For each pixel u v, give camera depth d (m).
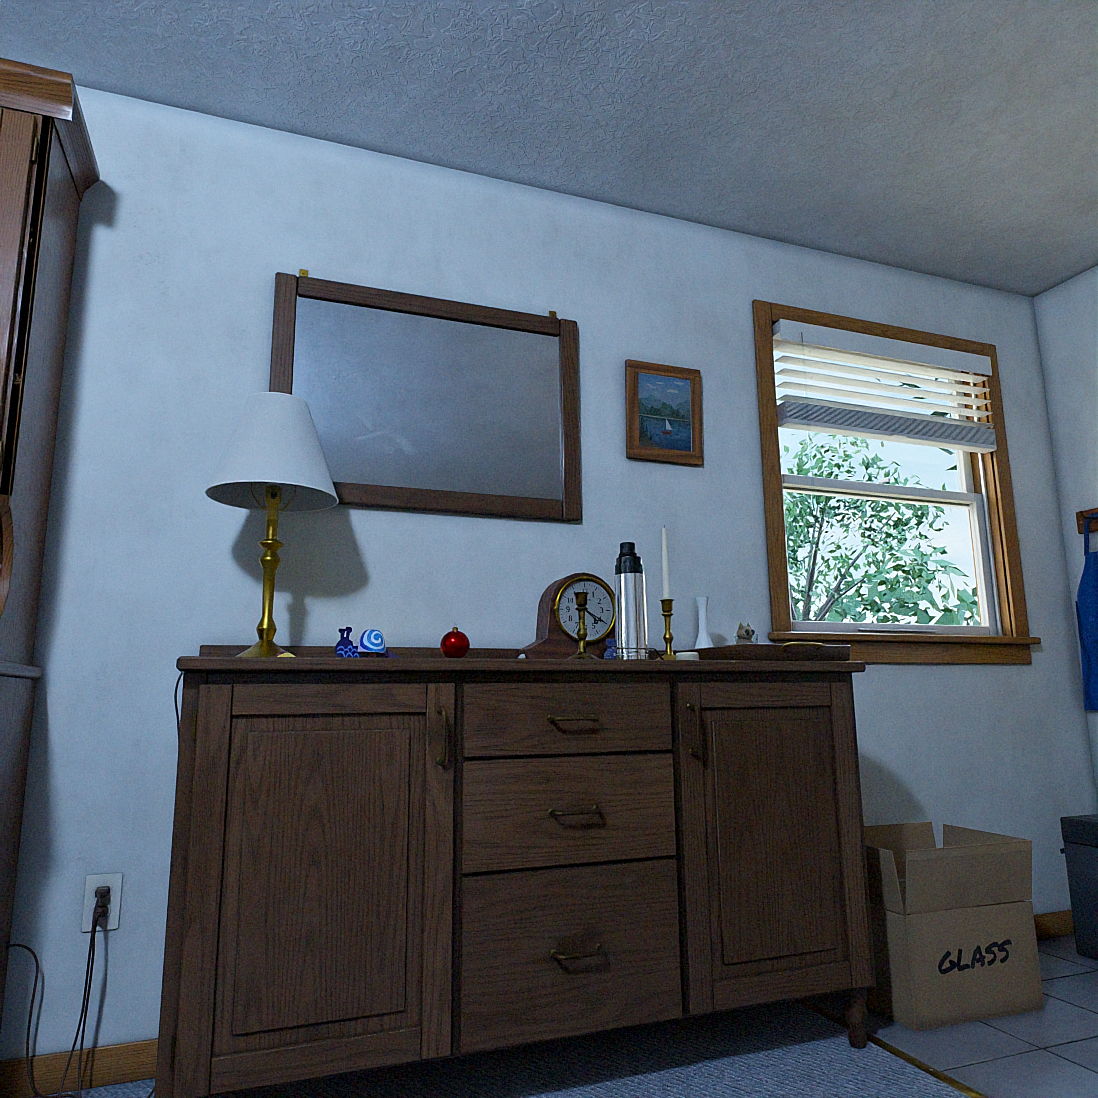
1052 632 2.819
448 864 1.502
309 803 1.439
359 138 2.172
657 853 1.651
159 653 1.825
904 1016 1.907
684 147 2.220
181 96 2.014
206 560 1.893
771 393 2.545
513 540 2.172
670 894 1.646
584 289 2.386
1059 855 2.656
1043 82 1.997
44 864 1.682
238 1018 1.344
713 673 1.792
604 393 2.350
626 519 2.304
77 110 1.702
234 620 1.892
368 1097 1.587
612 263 2.437
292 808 1.428
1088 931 2.379
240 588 1.909
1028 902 2.035
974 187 2.409
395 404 2.107
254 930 1.374
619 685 1.686
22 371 1.538
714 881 1.696
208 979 1.336
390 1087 1.627
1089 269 2.881
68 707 1.745
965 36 1.855
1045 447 2.968
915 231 2.635
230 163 2.077
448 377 2.172
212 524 1.912
